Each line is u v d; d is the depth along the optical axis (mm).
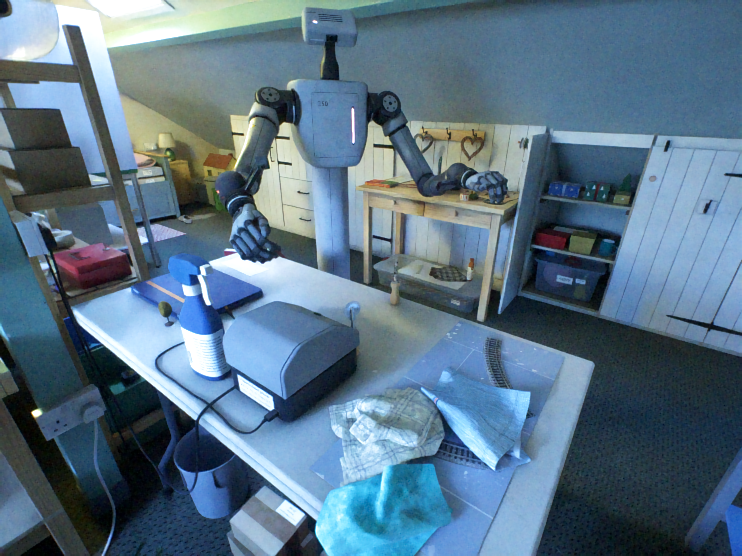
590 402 1752
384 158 2986
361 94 1369
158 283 1106
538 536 489
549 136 2267
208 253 3426
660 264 2147
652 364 2022
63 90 2319
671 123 1871
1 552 945
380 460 547
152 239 3008
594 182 2317
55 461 1423
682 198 1986
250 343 648
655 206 2067
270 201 4017
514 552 470
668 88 1664
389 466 516
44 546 1151
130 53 3267
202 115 4286
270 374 616
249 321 680
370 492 507
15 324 922
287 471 569
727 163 1839
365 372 784
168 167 4210
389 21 1840
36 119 1010
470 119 2460
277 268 1276
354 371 772
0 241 860
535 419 670
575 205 3029
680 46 1447
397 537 463
